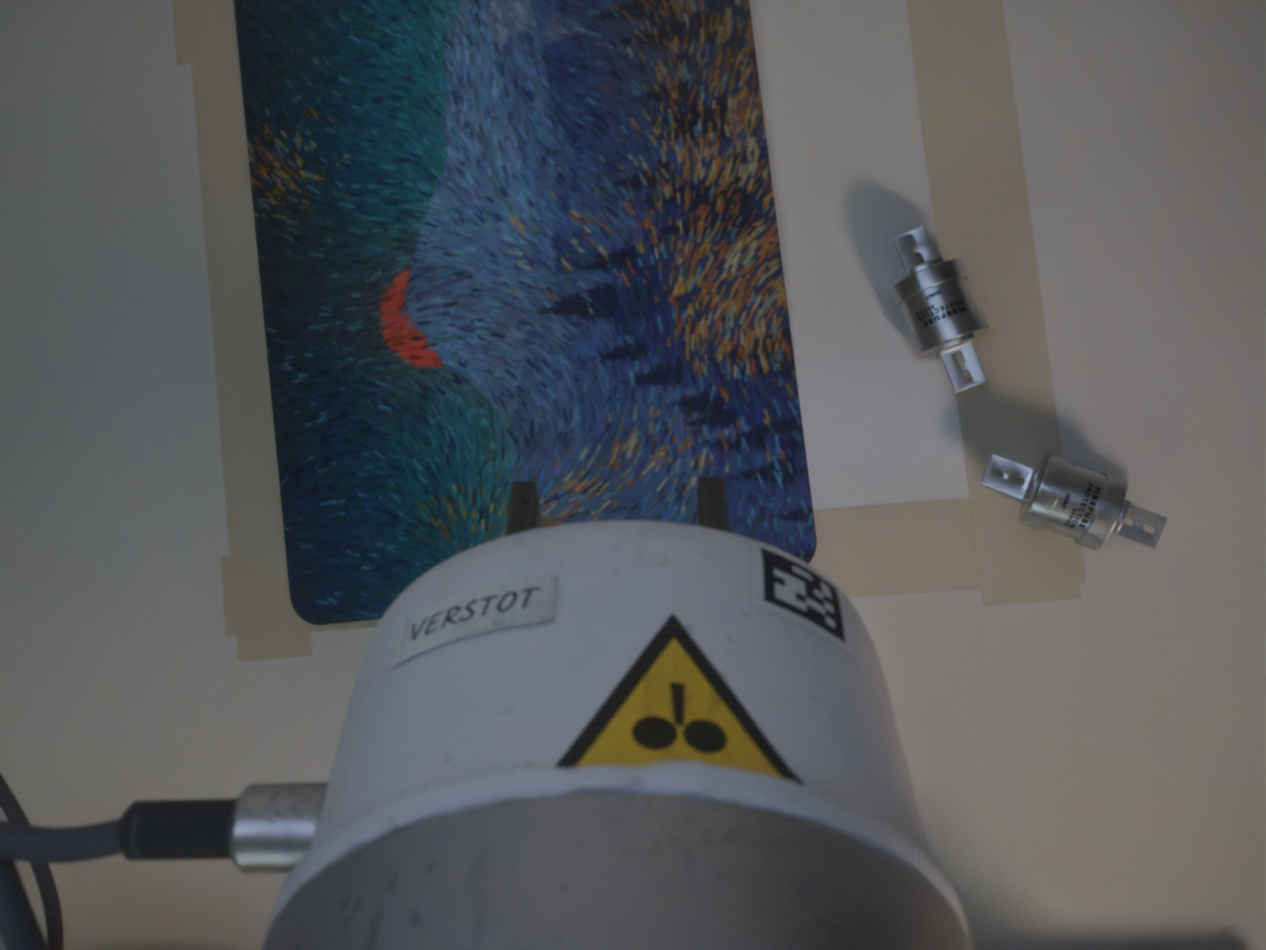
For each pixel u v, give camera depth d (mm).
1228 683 407
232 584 494
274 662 489
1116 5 424
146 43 514
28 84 527
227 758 492
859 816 100
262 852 132
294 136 494
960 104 435
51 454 517
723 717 117
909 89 439
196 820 134
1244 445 409
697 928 85
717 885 88
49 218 522
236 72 503
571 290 464
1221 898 405
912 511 433
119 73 517
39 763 512
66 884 507
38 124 525
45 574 515
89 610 510
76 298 517
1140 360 417
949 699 427
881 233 440
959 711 427
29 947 136
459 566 144
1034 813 419
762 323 446
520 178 470
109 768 504
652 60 460
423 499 474
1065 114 426
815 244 445
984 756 424
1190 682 410
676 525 145
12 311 525
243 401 496
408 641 136
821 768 116
